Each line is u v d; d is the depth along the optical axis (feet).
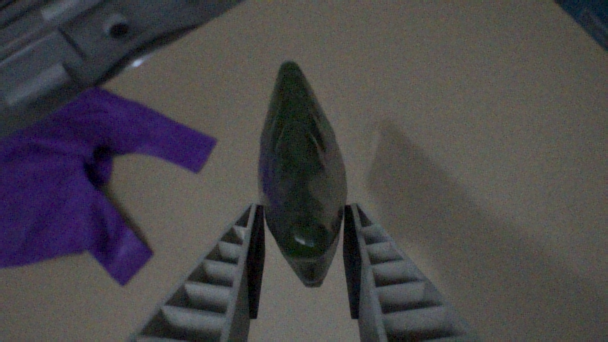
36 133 2.215
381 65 2.361
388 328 0.332
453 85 2.294
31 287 2.147
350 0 2.499
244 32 2.490
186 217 2.193
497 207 2.088
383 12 2.459
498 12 2.403
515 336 1.914
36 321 2.095
